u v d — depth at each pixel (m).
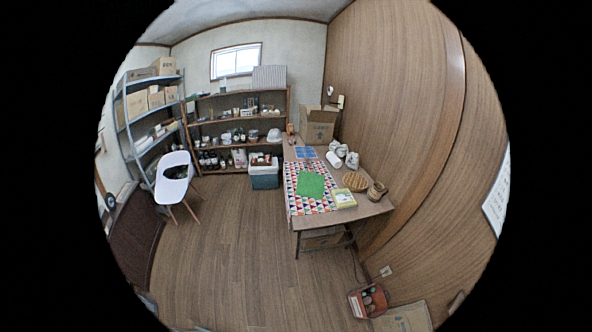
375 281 0.708
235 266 0.872
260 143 1.788
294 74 1.658
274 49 1.365
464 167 0.230
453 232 0.240
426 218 0.431
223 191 1.663
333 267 0.965
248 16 0.849
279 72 1.341
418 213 0.492
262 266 0.930
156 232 0.722
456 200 0.264
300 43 1.363
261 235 1.209
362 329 0.375
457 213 0.245
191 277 0.603
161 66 0.550
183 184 1.067
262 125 2.035
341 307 0.617
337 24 0.950
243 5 0.545
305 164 0.977
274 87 1.440
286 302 0.667
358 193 0.754
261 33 1.153
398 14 0.219
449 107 0.257
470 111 0.148
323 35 1.302
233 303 0.558
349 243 1.062
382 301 0.493
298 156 1.079
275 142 1.841
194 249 0.870
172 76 0.849
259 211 1.471
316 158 1.079
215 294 0.570
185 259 0.730
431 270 0.282
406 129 0.574
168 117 1.360
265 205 1.559
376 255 0.789
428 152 0.441
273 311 0.578
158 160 0.967
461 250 0.153
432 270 0.276
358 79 0.943
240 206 1.492
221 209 1.400
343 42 0.987
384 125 0.757
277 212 1.490
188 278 0.577
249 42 1.207
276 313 0.566
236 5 0.499
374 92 0.788
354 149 1.181
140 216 0.521
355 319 0.487
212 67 1.300
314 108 1.470
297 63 1.559
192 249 0.859
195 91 1.402
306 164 0.978
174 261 0.641
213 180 1.827
